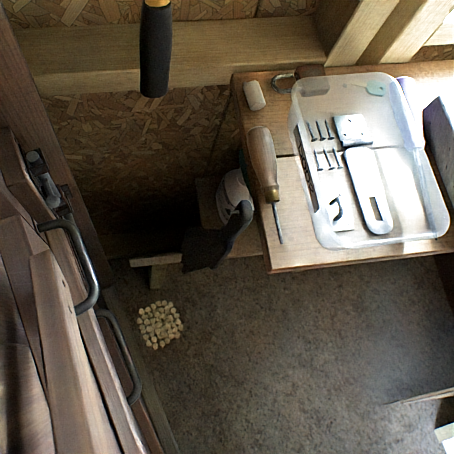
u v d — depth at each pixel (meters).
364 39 0.557
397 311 1.580
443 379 1.504
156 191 1.206
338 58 0.589
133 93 0.744
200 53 0.576
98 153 0.941
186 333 1.498
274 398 1.443
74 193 0.688
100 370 0.486
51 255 0.366
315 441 1.404
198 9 0.579
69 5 0.545
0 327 0.318
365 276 1.619
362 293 1.595
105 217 1.366
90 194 1.164
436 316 1.583
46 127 0.490
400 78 0.566
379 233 0.508
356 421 1.435
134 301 1.525
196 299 1.543
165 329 1.495
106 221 1.407
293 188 0.527
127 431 0.466
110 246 1.542
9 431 0.256
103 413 0.449
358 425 1.431
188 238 0.679
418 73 0.608
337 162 0.535
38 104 0.447
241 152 0.725
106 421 0.447
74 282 0.520
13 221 0.416
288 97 0.577
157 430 1.329
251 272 1.593
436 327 1.569
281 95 0.577
